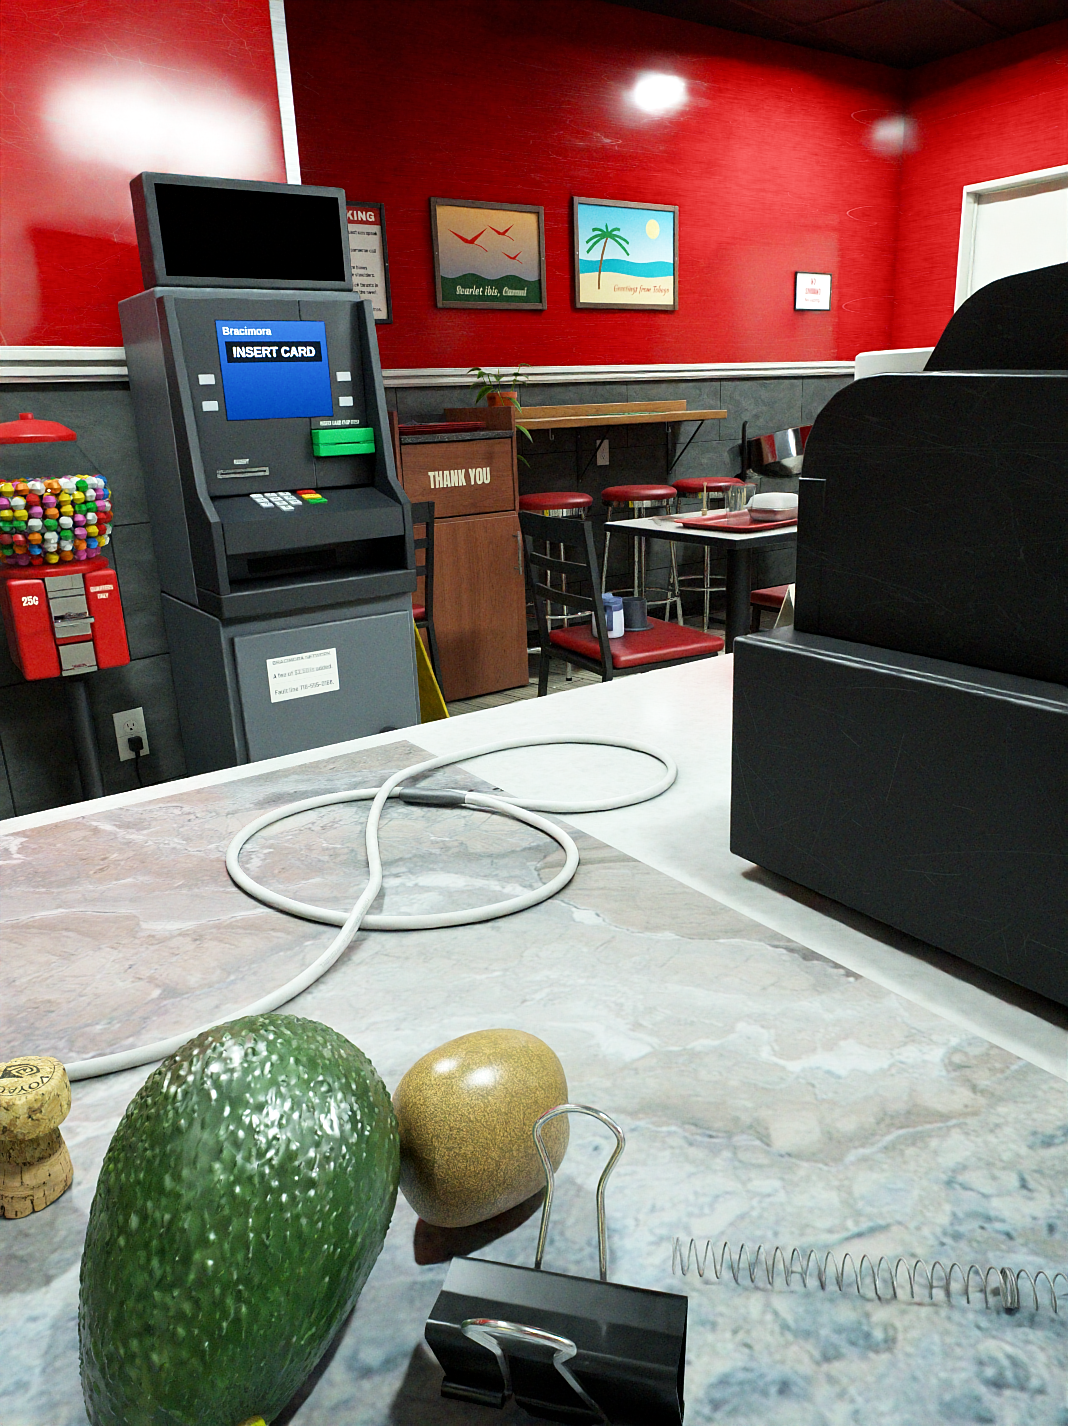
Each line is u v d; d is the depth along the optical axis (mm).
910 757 367
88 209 2104
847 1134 293
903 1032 338
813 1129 295
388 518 2134
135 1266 198
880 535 390
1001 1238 255
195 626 2153
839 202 5337
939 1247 253
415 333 4158
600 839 498
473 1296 214
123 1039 351
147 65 2135
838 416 395
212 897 452
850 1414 213
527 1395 217
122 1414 190
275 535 2004
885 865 386
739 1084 316
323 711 2161
